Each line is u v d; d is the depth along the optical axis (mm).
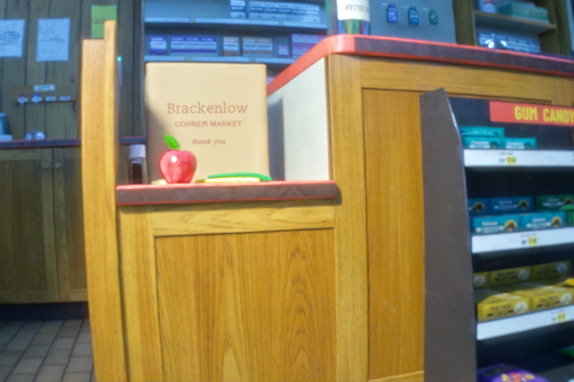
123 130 2894
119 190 957
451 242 1039
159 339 995
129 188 963
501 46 1228
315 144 1188
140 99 2754
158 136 1230
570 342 1269
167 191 980
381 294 1125
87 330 2357
